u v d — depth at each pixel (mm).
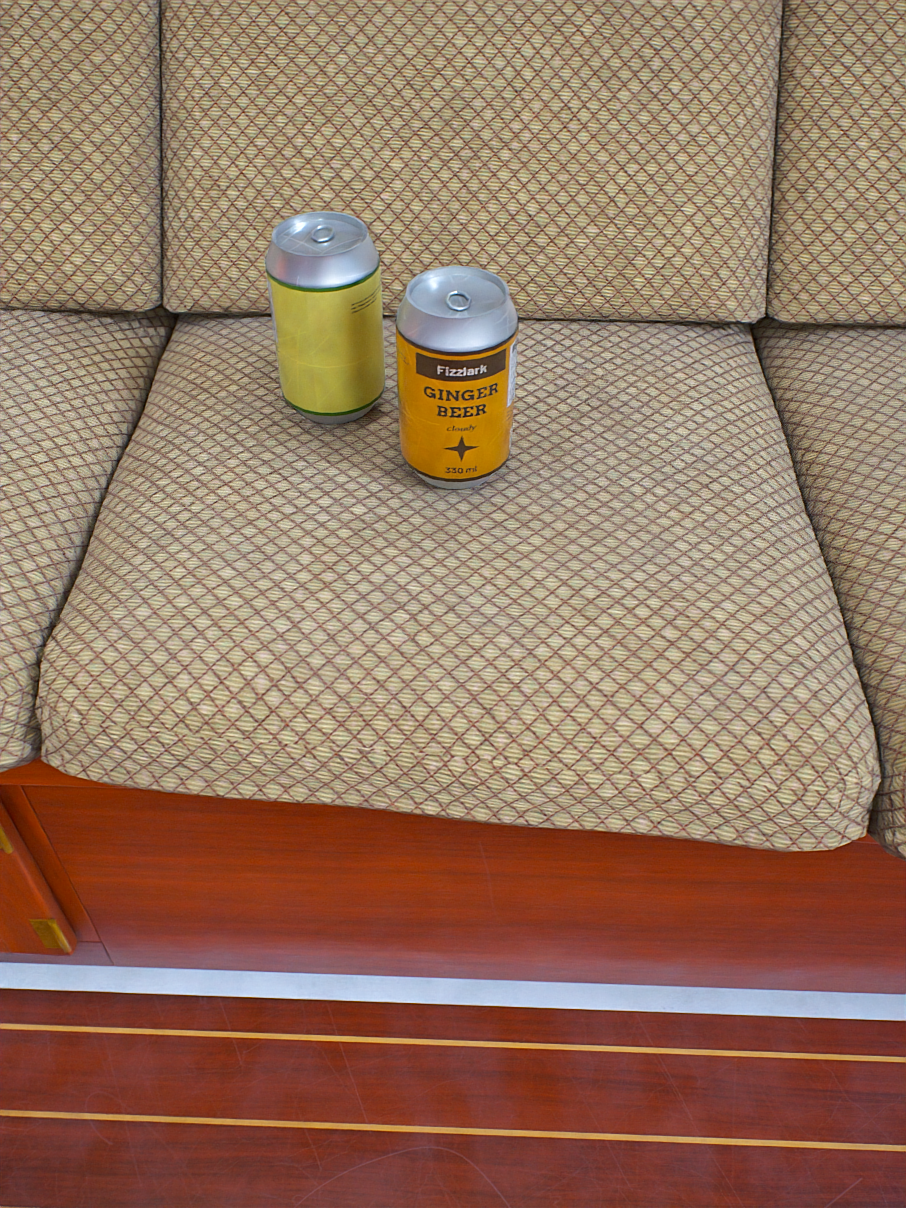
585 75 709
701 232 721
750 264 733
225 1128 759
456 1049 798
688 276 723
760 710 511
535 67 710
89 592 573
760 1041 802
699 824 519
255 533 585
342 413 641
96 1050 798
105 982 835
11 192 725
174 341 759
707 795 509
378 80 713
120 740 532
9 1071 787
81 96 724
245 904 757
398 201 719
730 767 507
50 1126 760
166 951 819
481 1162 743
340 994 828
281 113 718
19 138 722
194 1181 735
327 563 570
